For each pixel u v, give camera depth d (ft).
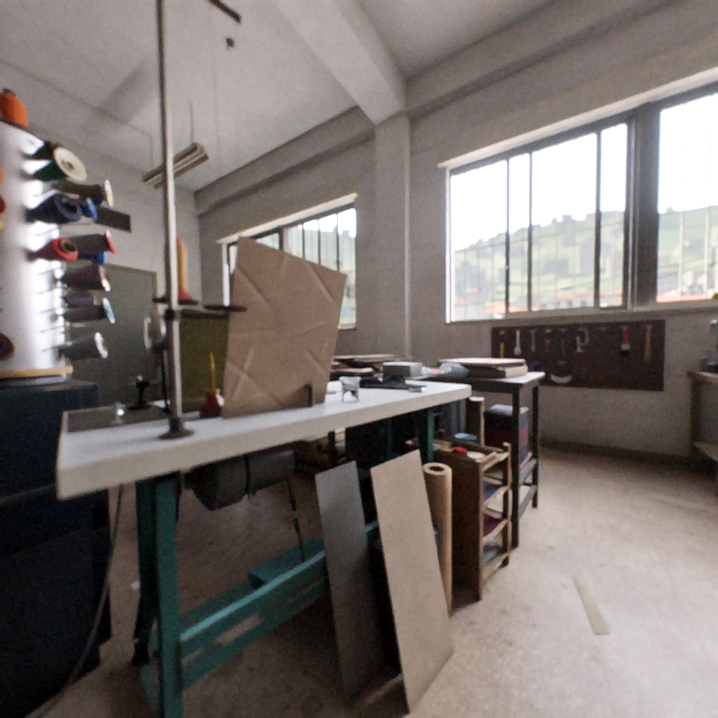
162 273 16.609
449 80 9.654
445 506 3.303
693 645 3.041
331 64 8.680
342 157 12.465
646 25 7.445
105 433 1.918
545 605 3.532
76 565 2.871
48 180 2.765
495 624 3.300
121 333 15.083
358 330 12.390
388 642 2.889
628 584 3.825
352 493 3.000
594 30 7.840
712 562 4.189
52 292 2.941
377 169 11.102
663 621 3.308
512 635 3.172
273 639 3.163
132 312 15.467
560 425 8.753
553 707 2.536
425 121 10.527
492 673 2.806
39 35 8.788
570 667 2.849
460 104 9.877
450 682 2.736
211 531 5.061
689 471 7.178
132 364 15.492
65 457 1.491
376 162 11.113
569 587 3.790
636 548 4.497
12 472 2.600
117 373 14.968
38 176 2.727
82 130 12.584
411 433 5.042
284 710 2.541
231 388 2.256
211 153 14.168
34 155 2.730
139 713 2.534
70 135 12.865
